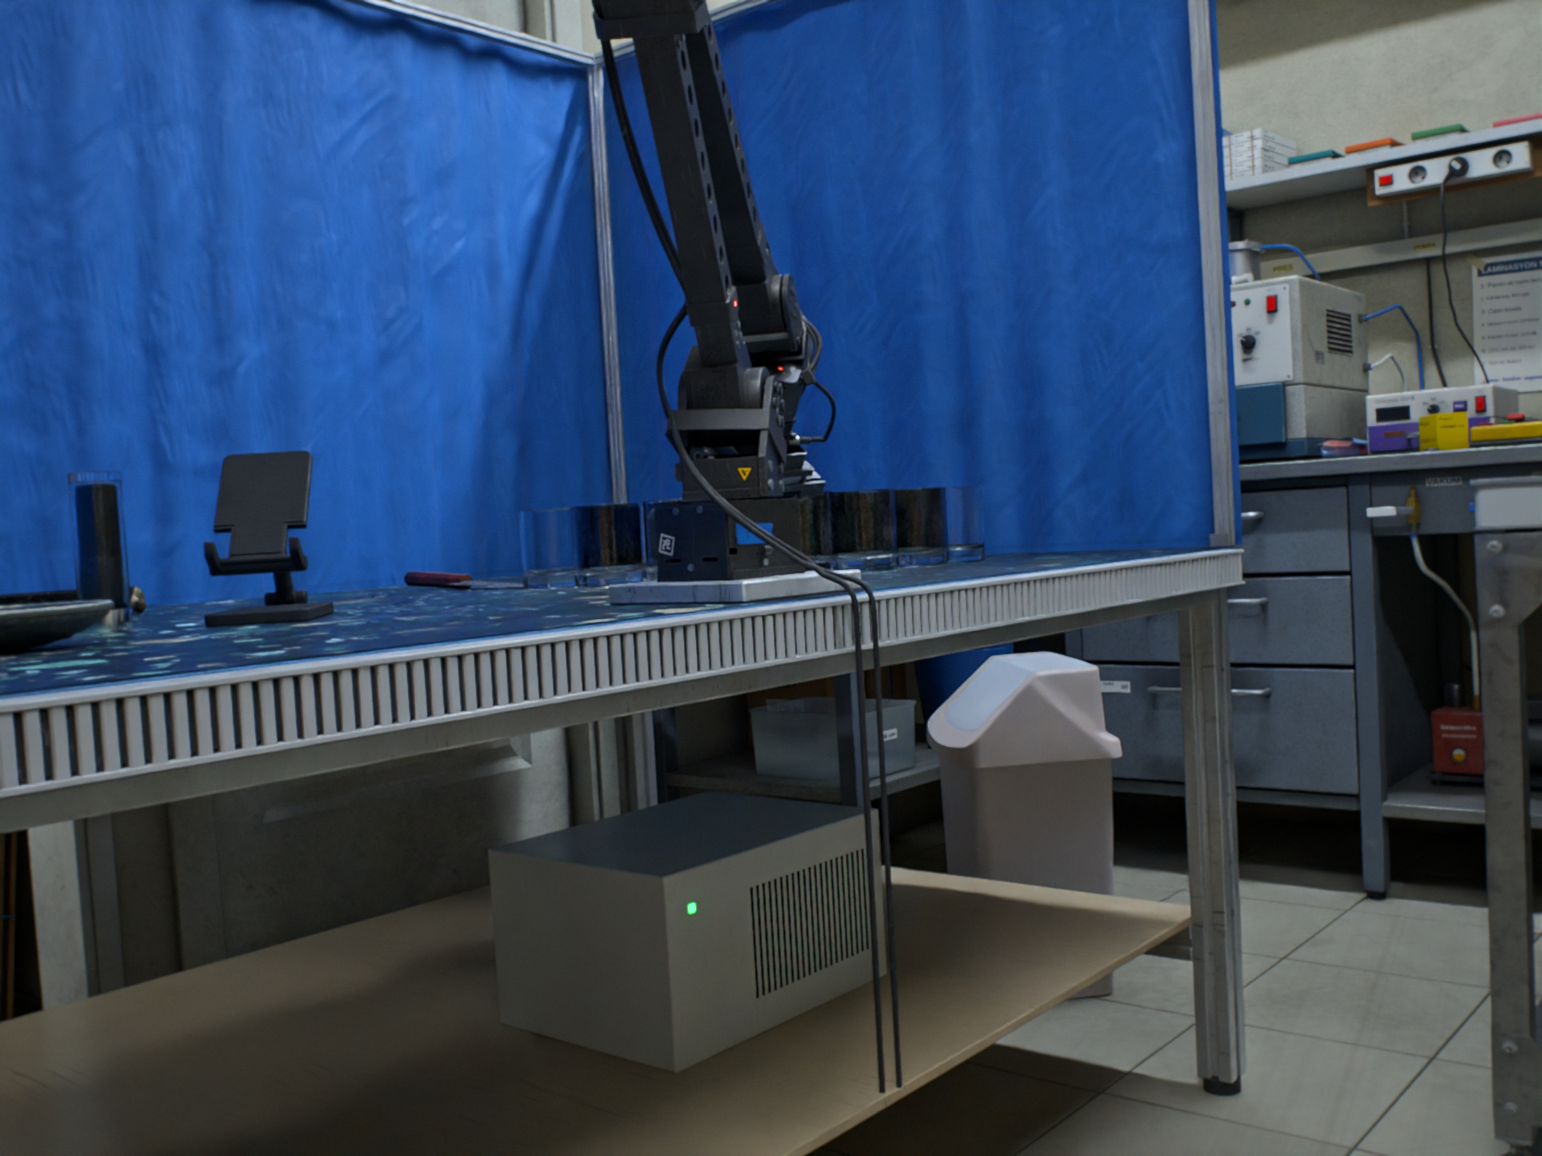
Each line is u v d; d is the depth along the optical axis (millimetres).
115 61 1922
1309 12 3299
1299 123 3333
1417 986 2238
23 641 1023
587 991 1517
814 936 1612
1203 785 1870
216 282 2026
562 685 937
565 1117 1345
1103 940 1802
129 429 1929
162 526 1963
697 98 1218
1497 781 1564
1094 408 2011
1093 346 2004
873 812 1703
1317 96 3302
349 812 2446
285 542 1287
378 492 2236
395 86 2261
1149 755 3004
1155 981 2343
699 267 1180
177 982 1840
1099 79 1968
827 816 1683
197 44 2012
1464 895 2722
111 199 1908
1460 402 2857
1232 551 1784
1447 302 3152
